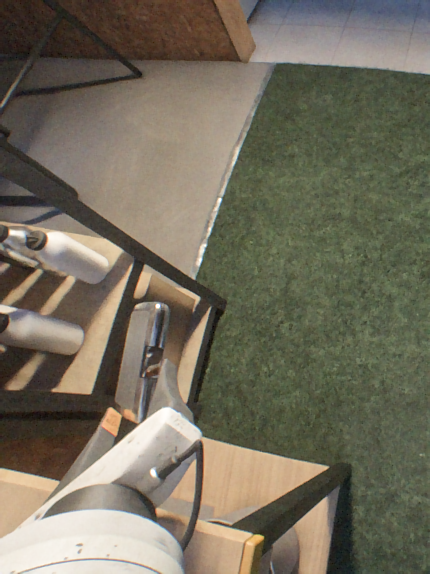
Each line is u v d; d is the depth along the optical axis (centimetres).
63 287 83.8
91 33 142.8
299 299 137.7
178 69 179.2
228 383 126.3
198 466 21.0
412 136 164.8
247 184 154.9
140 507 19.4
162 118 167.5
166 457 21.6
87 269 79.2
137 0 148.9
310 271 141.6
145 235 145.7
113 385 90.6
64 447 84.7
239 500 99.2
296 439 120.7
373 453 120.0
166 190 153.4
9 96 113.2
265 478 102.0
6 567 13.0
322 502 100.3
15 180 55.2
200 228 147.4
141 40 170.0
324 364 129.8
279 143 162.4
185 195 152.7
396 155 161.1
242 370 128.2
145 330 32.7
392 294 139.3
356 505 113.6
